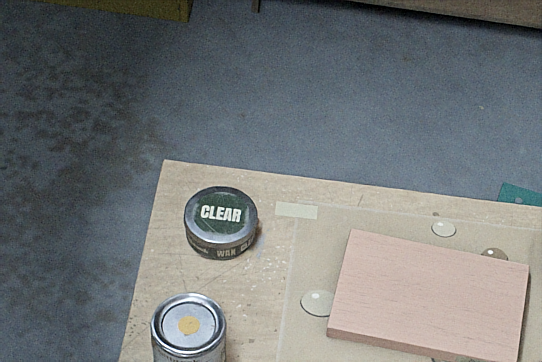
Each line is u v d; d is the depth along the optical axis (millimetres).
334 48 3161
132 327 1620
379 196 1809
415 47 3211
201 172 1779
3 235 2686
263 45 3126
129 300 2647
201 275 1682
